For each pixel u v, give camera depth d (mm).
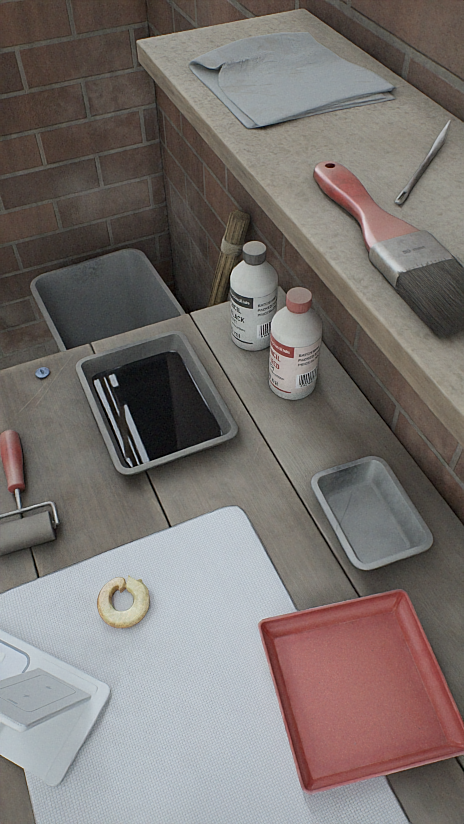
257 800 661
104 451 946
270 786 668
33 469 928
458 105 628
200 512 878
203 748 692
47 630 777
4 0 1253
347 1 735
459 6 588
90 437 963
